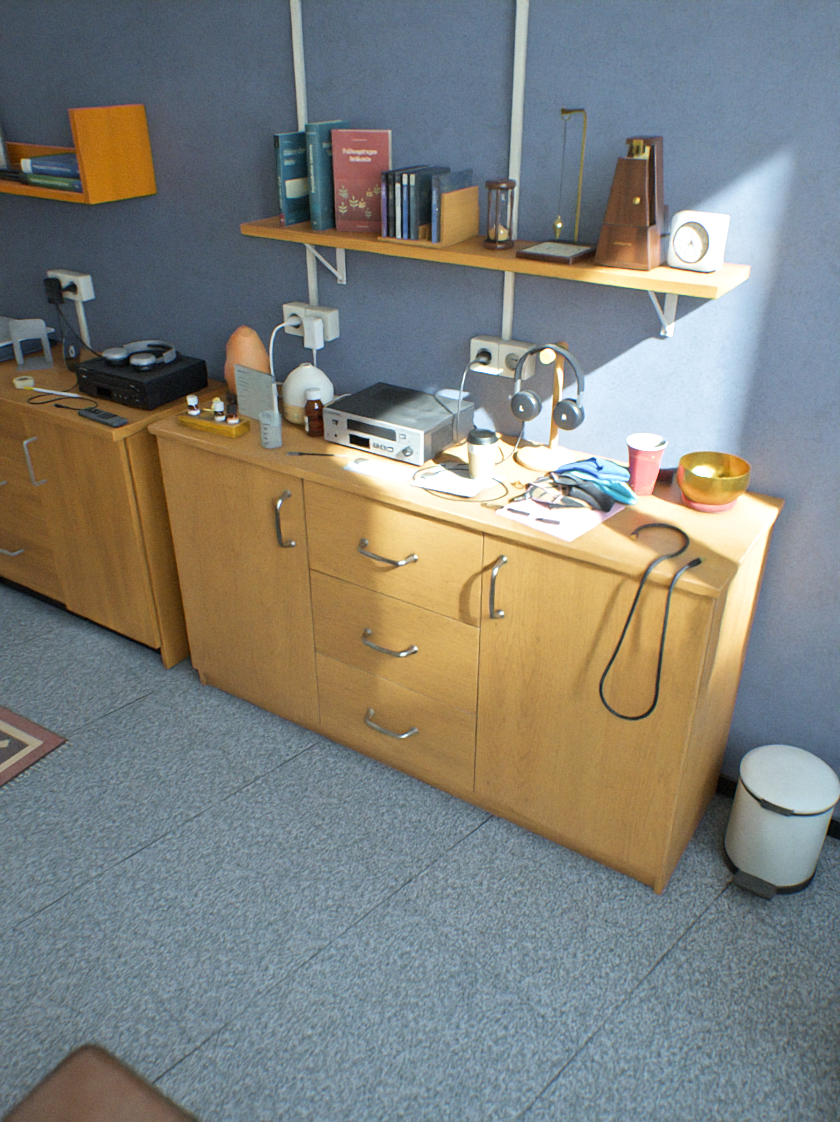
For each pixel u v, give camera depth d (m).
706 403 1.868
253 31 2.077
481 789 2.136
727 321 1.776
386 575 2.005
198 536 2.316
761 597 1.985
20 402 2.469
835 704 1.998
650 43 1.644
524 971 1.834
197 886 2.017
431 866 2.063
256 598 2.295
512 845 2.116
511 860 2.078
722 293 1.602
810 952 1.873
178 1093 1.627
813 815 1.877
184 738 2.440
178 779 2.306
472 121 1.885
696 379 1.858
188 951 1.875
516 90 1.795
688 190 1.713
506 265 1.770
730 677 1.969
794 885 1.985
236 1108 1.604
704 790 2.106
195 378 2.501
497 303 2.031
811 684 2.009
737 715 2.148
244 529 2.205
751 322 1.752
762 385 1.791
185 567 2.405
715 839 2.132
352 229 2.016
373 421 2.010
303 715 2.399
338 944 1.888
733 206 1.683
